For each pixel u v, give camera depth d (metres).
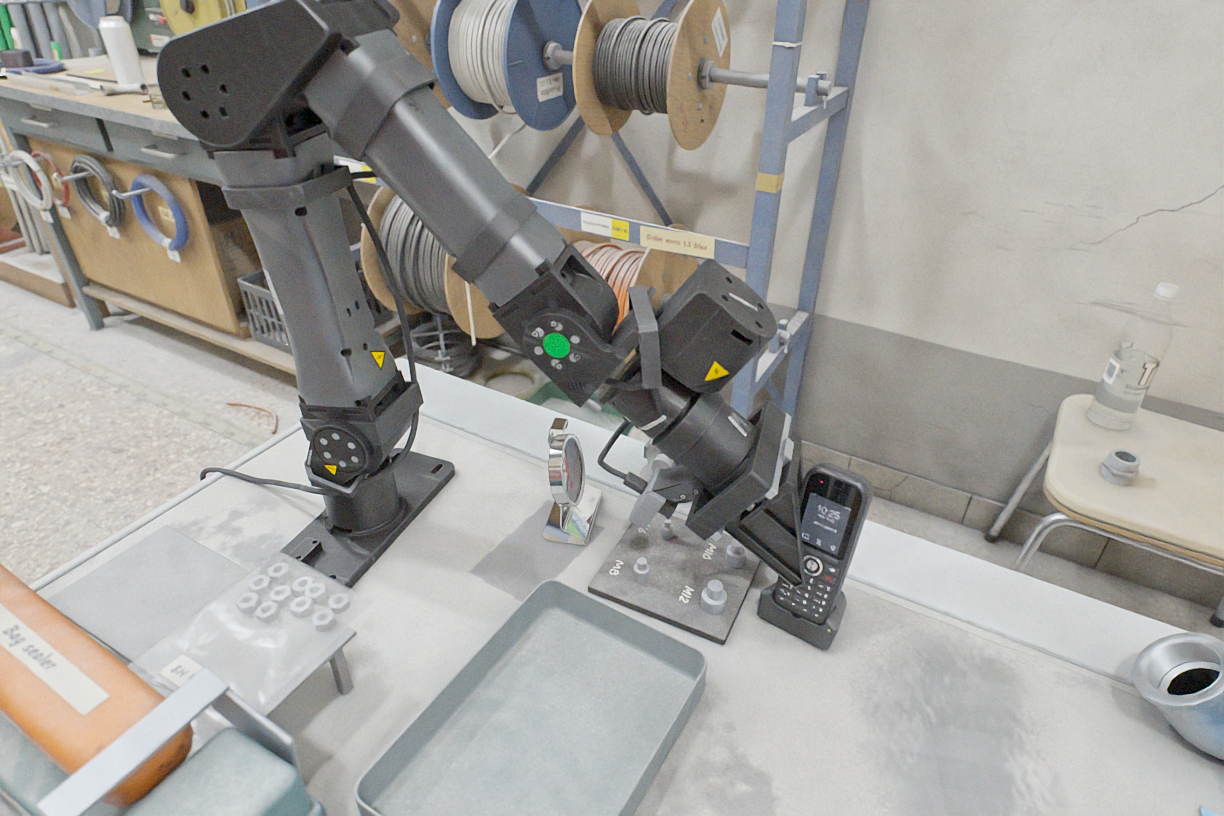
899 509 1.886
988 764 0.483
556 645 0.551
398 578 0.605
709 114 1.454
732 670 0.539
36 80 1.928
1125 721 0.513
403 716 0.501
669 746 0.478
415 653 0.544
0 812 0.441
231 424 2.114
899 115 1.475
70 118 1.977
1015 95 1.364
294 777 0.372
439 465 0.718
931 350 1.674
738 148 1.668
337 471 0.578
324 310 0.515
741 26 1.540
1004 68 1.352
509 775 0.466
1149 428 1.399
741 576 0.607
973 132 1.425
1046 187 1.410
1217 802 0.466
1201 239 1.330
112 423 2.106
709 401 0.506
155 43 2.305
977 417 1.696
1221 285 1.348
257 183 0.463
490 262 0.463
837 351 1.790
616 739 0.489
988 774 0.477
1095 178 1.364
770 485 0.480
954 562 0.630
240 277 2.319
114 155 1.986
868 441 1.867
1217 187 1.284
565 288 0.462
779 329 1.565
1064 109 1.337
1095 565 1.724
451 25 1.472
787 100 1.111
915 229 1.564
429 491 0.682
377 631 0.560
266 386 2.292
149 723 0.366
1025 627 0.573
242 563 0.614
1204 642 0.490
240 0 1.993
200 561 0.534
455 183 0.442
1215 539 1.145
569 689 0.520
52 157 2.202
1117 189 1.356
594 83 1.404
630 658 0.543
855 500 0.517
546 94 1.535
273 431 2.082
